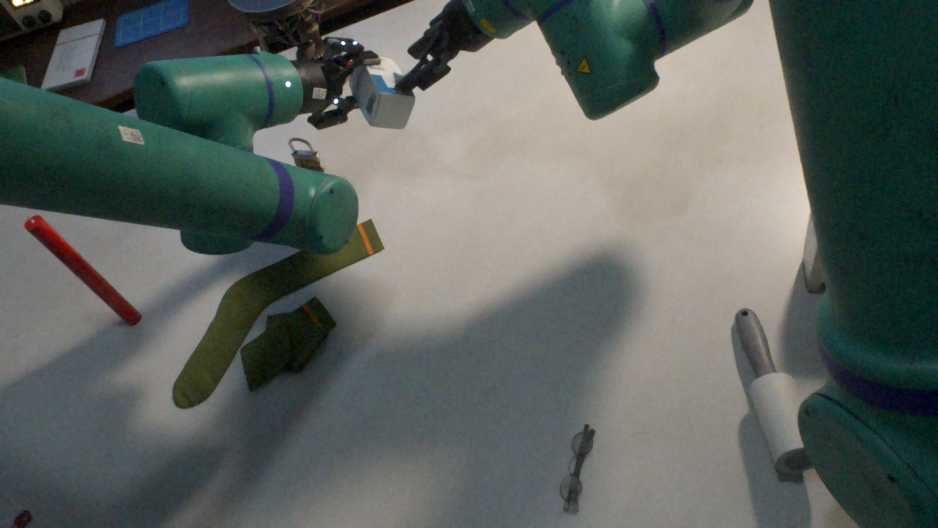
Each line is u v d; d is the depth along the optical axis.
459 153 1.320
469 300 1.136
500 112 1.357
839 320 0.619
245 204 0.822
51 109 0.620
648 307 1.063
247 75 0.991
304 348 1.143
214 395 1.138
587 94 0.944
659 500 0.909
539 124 1.318
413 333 1.124
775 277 1.047
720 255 1.087
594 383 1.015
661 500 0.909
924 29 0.450
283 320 1.159
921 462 0.605
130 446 1.119
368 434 1.044
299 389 1.111
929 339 0.563
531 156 1.279
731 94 1.261
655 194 1.175
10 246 1.437
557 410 1.004
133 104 1.746
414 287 1.173
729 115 1.235
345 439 1.048
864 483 0.661
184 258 1.319
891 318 0.567
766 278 1.049
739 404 0.955
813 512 0.865
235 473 1.055
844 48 0.472
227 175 0.793
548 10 0.936
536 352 1.061
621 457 0.949
